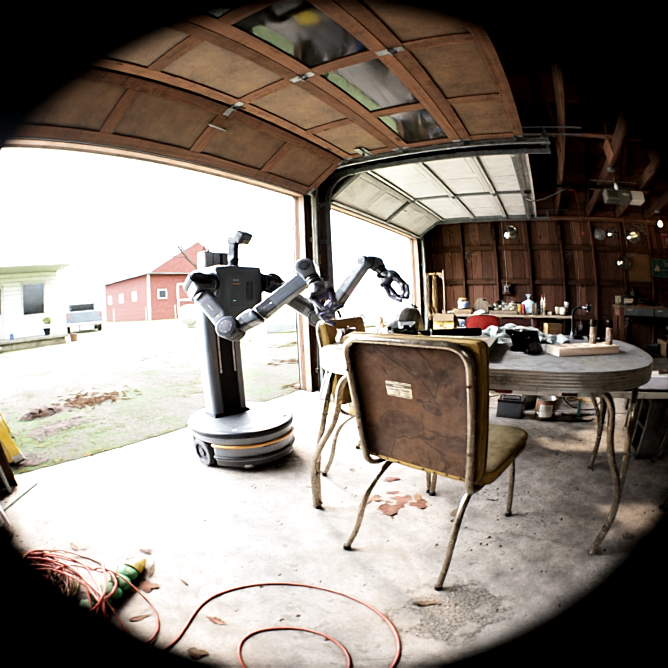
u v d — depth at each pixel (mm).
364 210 4021
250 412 2011
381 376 899
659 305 3652
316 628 625
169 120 1605
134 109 1368
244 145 2173
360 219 4335
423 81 1462
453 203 4403
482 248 5724
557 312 4267
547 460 1539
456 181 3448
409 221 4936
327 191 3347
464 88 1489
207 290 1571
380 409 941
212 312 1518
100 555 831
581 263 4801
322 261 3475
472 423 717
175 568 863
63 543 826
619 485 674
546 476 1372
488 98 1546
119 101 1238
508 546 916
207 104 1628
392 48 1131
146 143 1666
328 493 1482
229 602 724
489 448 946
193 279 1574
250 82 1479
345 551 1030
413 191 3947
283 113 1942
